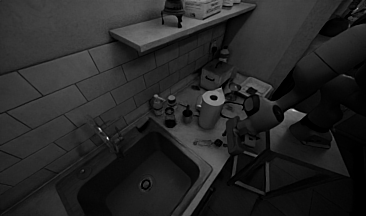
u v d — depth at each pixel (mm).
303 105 2343
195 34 893
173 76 949
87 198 656
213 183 1461
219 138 820
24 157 504
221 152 760
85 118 452
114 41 533
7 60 359
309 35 857
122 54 584
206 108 728
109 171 725
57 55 430
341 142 1864
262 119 512
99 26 475
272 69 1109
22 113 433
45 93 451
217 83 1007
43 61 413
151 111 950
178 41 806
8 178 500
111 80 608
